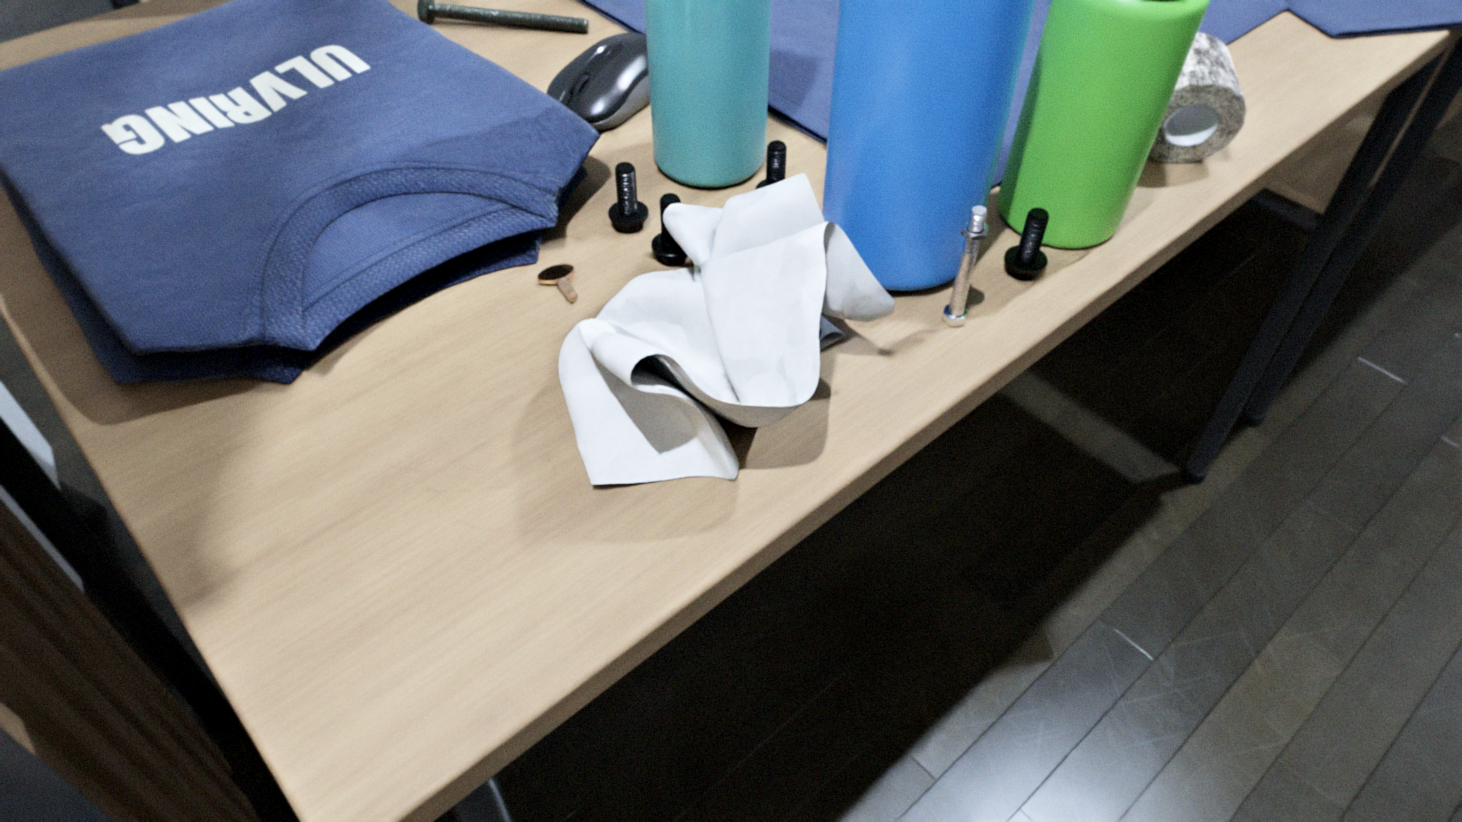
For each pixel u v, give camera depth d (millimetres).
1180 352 1619
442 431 471
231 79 635
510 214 549
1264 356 1244
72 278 515
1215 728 1178
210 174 551
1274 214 1322
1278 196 1921
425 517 436
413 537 429
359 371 498
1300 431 1503
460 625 400
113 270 491
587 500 444
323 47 652
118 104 604
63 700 574
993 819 1102
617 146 639
